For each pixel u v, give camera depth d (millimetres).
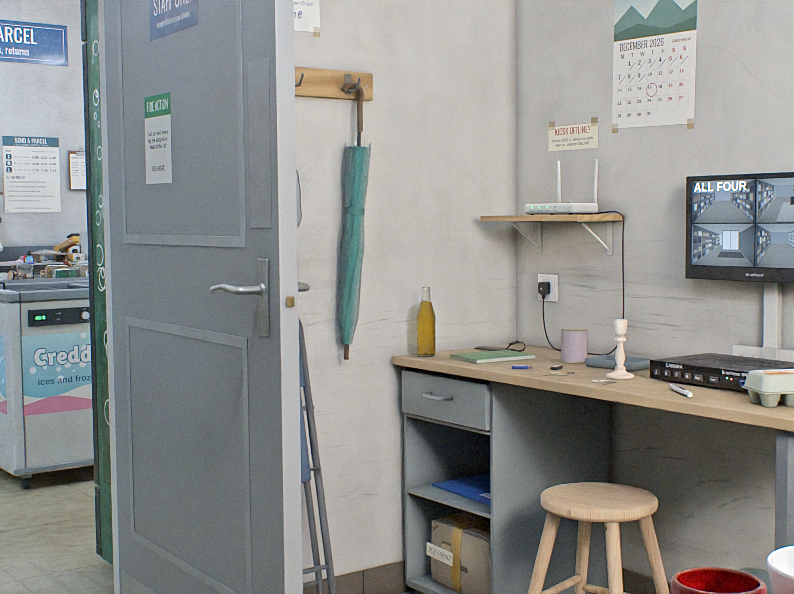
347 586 3326
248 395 2237
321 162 3206
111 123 2791
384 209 3346
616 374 2855
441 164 3466
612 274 3334
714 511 3076
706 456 3088
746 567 2750
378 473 3384
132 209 2703
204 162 2355
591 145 3374
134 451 2768
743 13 2921
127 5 2667
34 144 8323
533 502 3173
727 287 3004
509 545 3127
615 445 3358
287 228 2111
